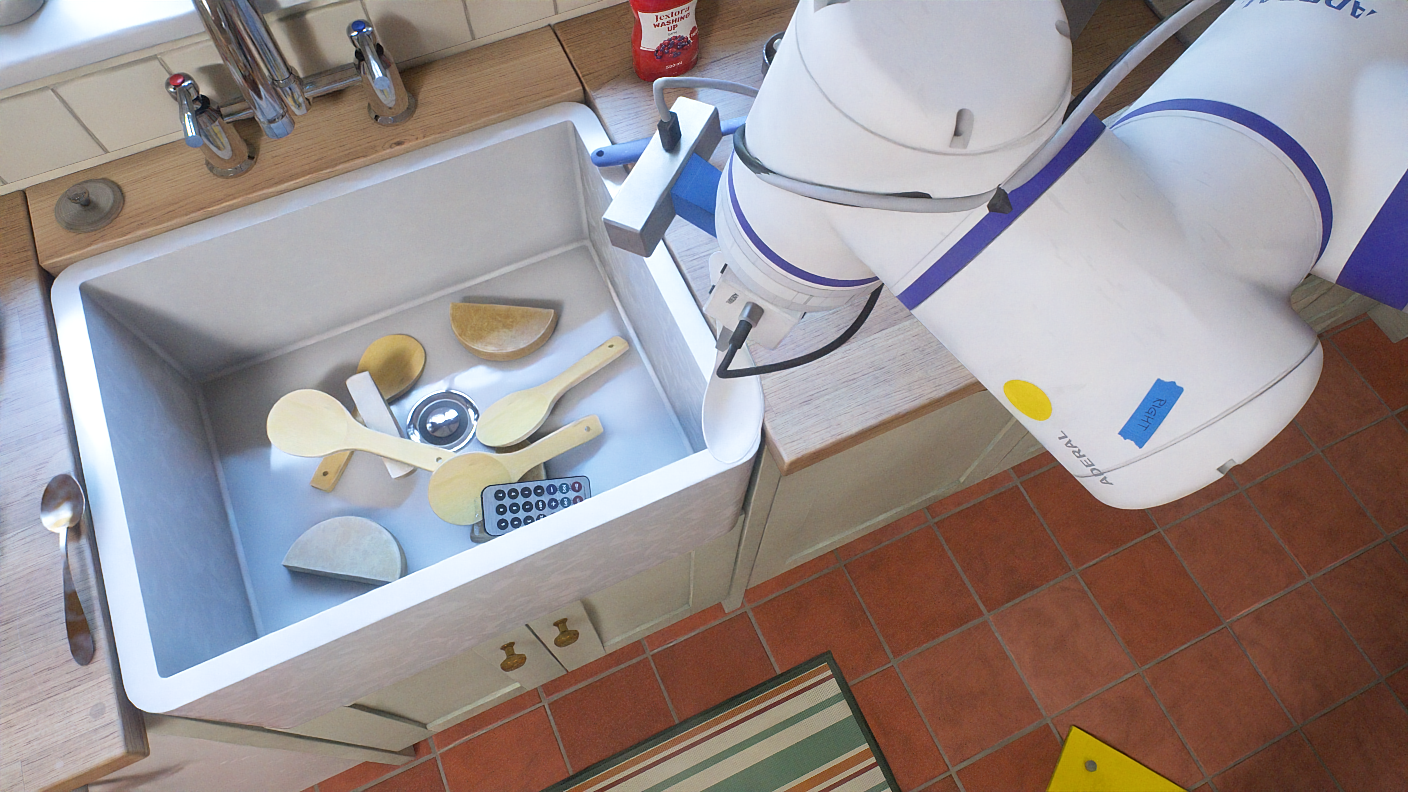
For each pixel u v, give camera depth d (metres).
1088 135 0.311
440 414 1.097
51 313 0.890
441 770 1.548
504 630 1.001
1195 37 1.057
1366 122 0.335
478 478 1.007
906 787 1.552
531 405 1.078
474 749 1.562
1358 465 1.826
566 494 1.033
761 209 0.380
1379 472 1.821
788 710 1.596
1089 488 0.351
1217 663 1.652
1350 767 1.582
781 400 0.854
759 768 1.554
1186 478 0.311
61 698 0.727
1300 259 0.331
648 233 0.457
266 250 0.978
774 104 0.339
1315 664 1.656
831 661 1.633
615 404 1.112
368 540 1.003
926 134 0.291
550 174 1.073
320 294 1.076
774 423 0.844
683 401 1.024
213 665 0.750
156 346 1.029
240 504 1.047
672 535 0.960
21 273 0.895
